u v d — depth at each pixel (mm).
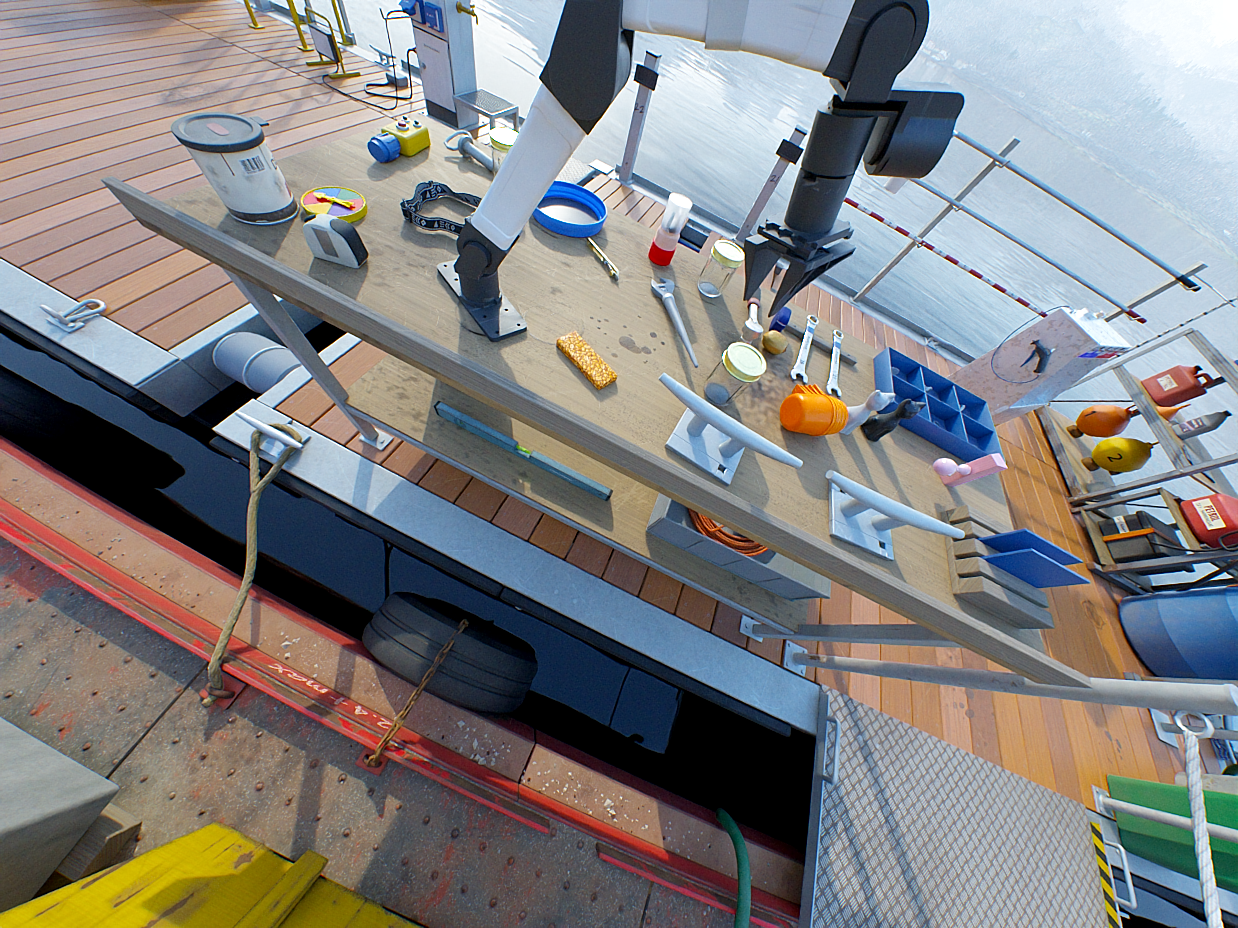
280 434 1045
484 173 783
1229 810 984
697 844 959
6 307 1055
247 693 804
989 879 1003
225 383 1305
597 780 975
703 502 489
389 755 789
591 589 1139
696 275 804
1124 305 2028
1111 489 1985
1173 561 1615
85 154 1447
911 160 308
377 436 1190
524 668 1099
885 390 735
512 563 1114
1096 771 1285
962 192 1954
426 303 552
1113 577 1854
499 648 1051
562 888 784
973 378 1824
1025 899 997
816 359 768
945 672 742
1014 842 1075
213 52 2112
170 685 771
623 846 851
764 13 254
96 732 700
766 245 421
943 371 2542
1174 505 1705
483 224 439
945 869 990
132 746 706
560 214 770
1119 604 1788
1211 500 1587
